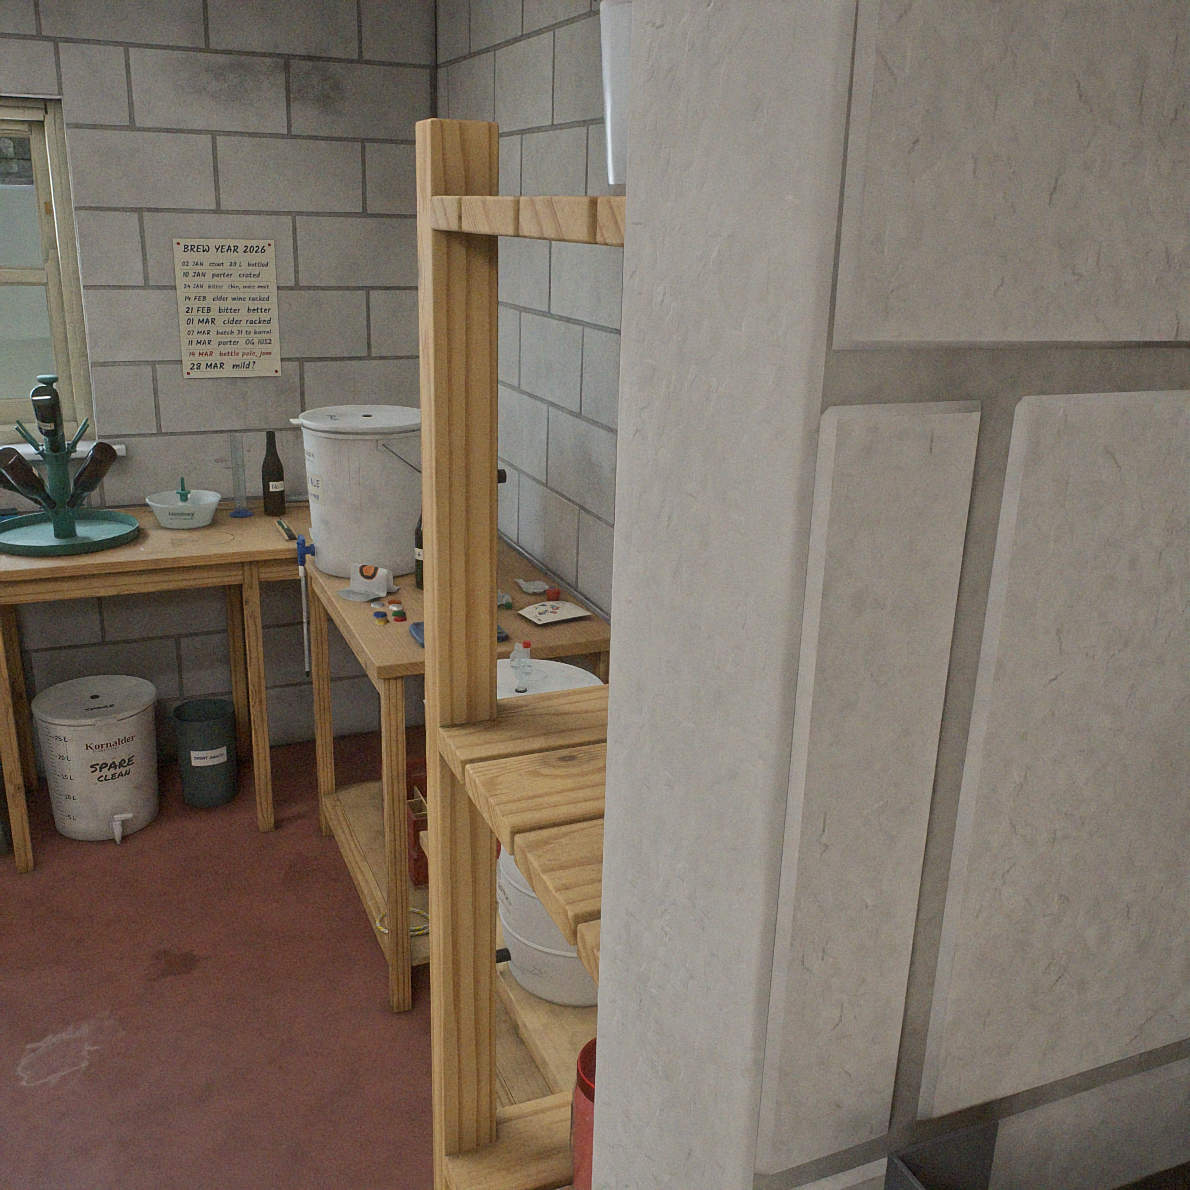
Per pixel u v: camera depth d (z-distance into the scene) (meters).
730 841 0.313
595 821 0.641
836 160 0.248
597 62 2.622
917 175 0.252
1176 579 0.321
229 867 3.419
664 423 0.325
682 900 0.345
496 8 3.178
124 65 3.394
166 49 3.426
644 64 0.316
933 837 0.319
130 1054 2.662
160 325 3.635
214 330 3.696
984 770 0.313
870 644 0.286
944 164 0.254
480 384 0.696
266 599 4.018
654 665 0.347
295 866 3.434
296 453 3.912
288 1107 2.519
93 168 3.440
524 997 2.104
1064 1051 0.363
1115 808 0.339
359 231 3.781
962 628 0.300
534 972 2.073
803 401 0.264
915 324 0.263
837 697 0.287
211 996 2.864
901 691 0.294
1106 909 0.351
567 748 0.735
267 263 3.698
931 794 0.309
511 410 3.380
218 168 3.568
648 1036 0.378
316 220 3.721
